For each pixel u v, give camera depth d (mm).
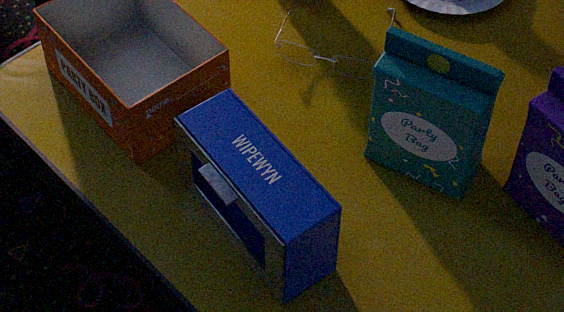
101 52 1109
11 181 1856
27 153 1022
